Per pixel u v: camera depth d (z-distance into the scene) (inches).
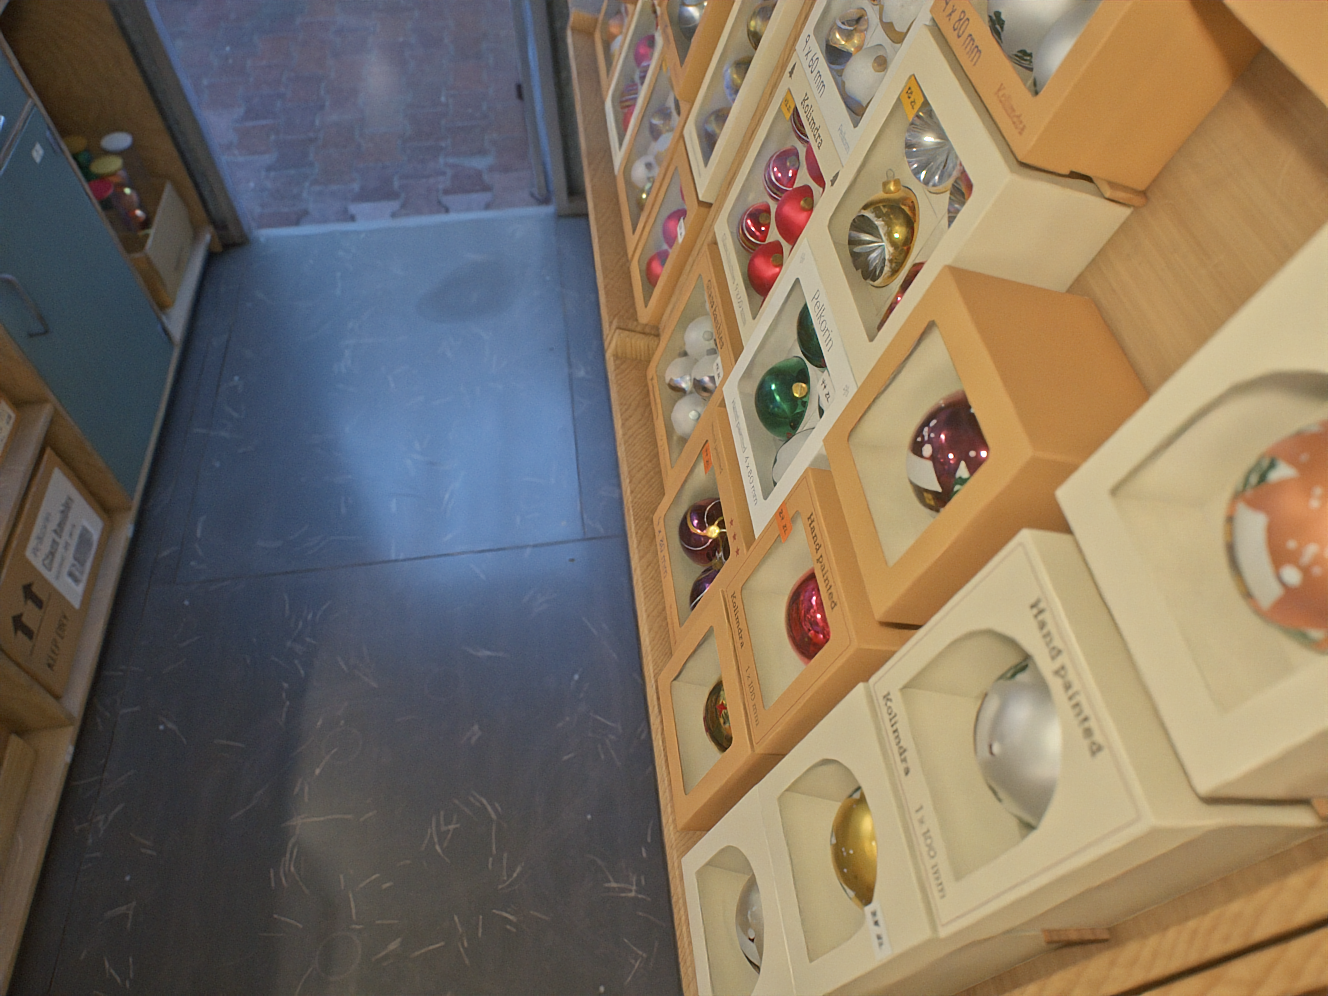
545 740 74.17
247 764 73.35
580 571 83.63
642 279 54.08
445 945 65.31
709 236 44.70
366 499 88.81
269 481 90.28
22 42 91.10
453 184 119.17
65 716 70.49
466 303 105.24
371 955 65.00
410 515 87.62
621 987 63.58
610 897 67.05
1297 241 19.70
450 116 128.45
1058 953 23.30
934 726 23.16
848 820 25.25
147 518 87.87
